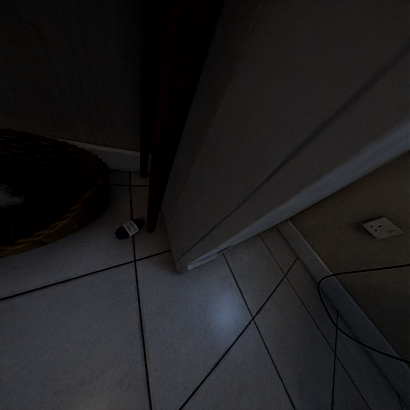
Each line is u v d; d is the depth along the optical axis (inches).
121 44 10.23
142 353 8.99
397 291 17.48
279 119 3.57
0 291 7.56
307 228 28.48
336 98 2.47
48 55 9.05
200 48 3.94
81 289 9.69
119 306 10.18
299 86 3.04
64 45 9.01
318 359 14.97
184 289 13.64
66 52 9.32
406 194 16.62
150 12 8.41
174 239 14.20
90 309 9.22
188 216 10.13
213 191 6.87
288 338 15.14
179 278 14.19
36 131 12.41
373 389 15.47
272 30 3.47
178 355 9.83
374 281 19.56
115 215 15.36
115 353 8.36
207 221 7.60
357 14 2.08
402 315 17.04
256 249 24.16
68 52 9.37
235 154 5.27
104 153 17.22
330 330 19.18
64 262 10.22
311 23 2.68
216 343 11.57
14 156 11.19
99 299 9.85
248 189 4.81
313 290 24.07
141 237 15.22
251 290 17.53
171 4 3.16
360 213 20.88
